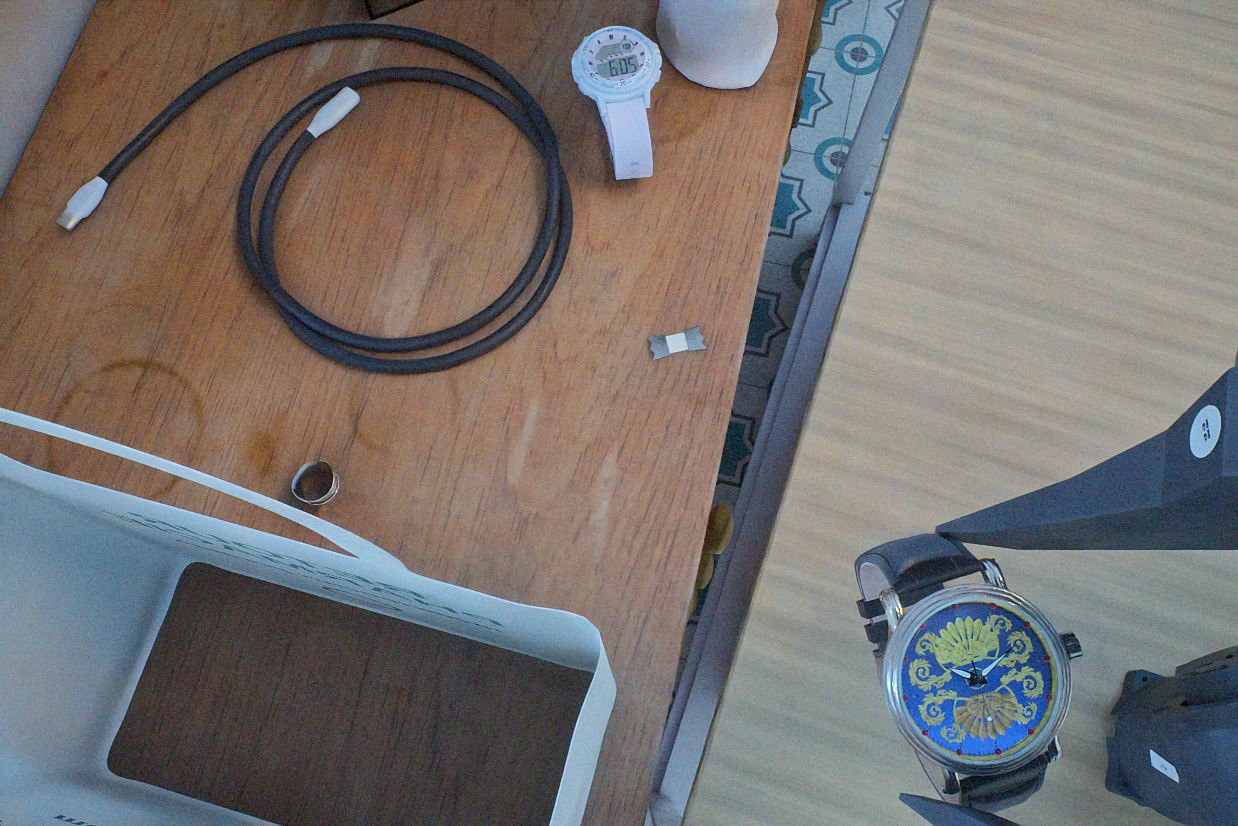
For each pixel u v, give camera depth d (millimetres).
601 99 520
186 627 492
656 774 1143
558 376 530
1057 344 495
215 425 525
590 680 481
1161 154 528
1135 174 525
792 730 441
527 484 512
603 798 464
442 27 602
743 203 560
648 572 497
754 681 448
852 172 1284
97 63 599
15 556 372
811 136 1564
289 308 532
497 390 528
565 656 420
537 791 465
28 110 586
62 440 524
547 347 535
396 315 543
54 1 587
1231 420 187
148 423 526
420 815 463
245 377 533
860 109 1578
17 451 523
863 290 507
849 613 456
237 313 545
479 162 572
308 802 466
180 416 527
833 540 467
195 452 521
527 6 606
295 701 480
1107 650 449
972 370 492
